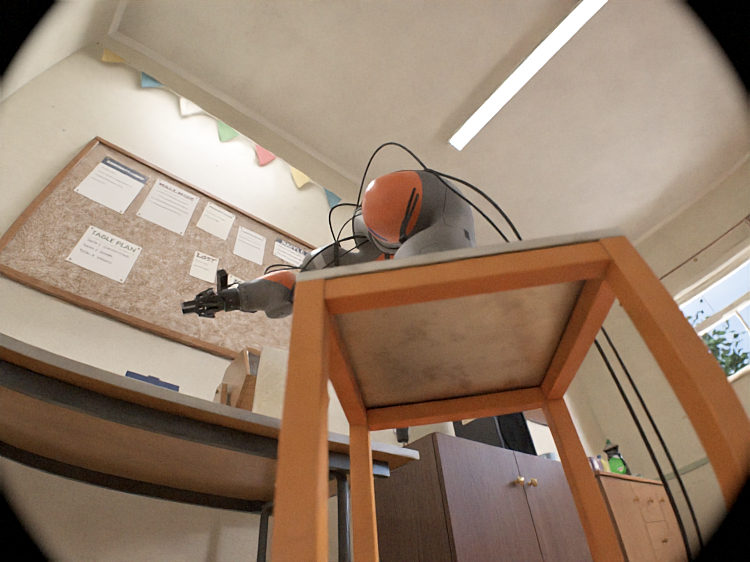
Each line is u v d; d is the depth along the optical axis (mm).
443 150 2973
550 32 2324
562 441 602
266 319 1621
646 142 2977
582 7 2162
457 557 944
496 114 2775
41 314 1049
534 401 661
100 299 1196
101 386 553
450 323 521
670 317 334
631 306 374
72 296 1126
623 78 2577
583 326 493
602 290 439
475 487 1156
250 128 2545
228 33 2252
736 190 3088
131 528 891
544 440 2569
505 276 409
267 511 1025
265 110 2648
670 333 322
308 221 2314
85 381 541
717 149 3019
